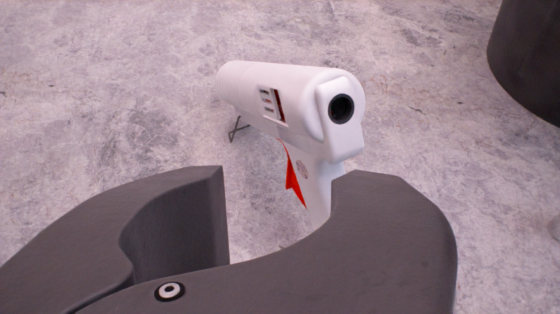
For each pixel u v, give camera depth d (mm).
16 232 327
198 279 64
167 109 411
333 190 104
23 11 504
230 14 509
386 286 61
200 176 119
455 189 360
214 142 386
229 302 59
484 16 516
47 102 413
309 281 63
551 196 358
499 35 429
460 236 333
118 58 455
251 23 499
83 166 367
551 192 360
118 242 76
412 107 419
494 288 308
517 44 397
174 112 408
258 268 66
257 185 358
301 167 262
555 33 352
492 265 319
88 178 359
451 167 374
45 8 508
